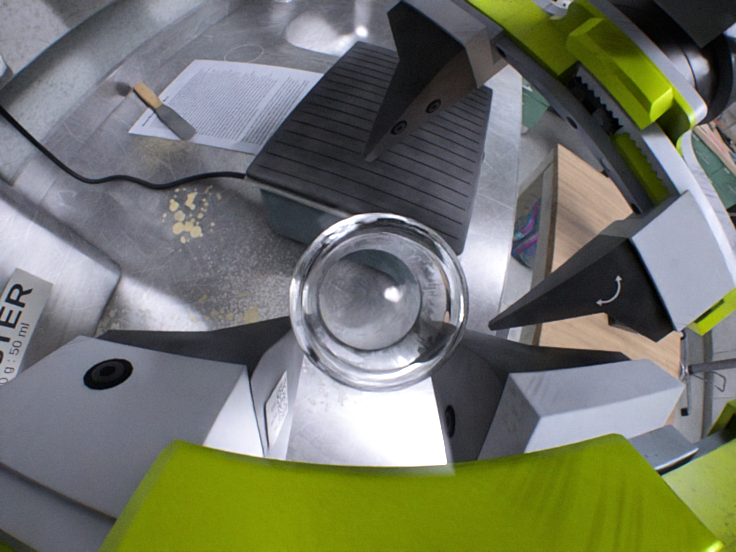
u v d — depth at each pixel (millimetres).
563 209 405
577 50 62
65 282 167
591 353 54
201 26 377
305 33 488
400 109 104
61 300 166
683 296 63
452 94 109
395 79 100
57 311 164
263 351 50
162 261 256
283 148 190
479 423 51
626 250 73
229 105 330
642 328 74
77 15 167
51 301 156
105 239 251
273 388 56
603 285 80
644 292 72
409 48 92
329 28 560
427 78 93
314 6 460
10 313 119
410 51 92
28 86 177
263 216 287
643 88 51
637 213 83
